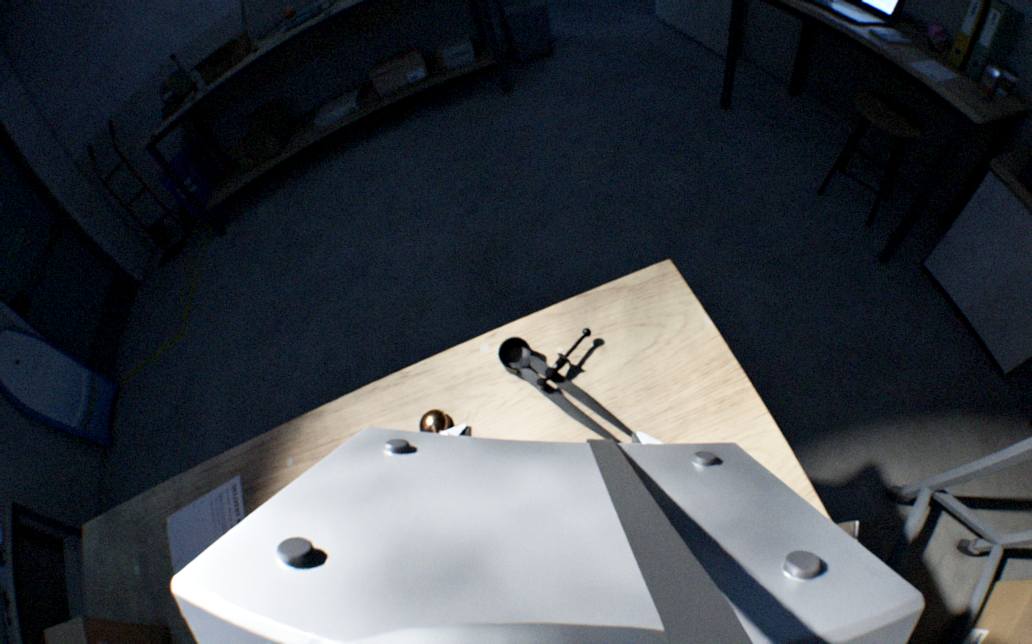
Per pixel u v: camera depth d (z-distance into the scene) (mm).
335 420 376
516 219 1623
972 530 867
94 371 1125
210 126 1750
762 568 52
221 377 1330
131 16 751
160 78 1228
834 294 1346
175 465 1102
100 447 1080
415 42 2198
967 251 1091
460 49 1973
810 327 1286
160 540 281
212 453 1141
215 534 299
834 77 1762
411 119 2196
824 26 1119
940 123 1304
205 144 1813
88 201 1199
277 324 1453
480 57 2115
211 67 1162
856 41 1033
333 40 1879
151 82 1192
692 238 1509
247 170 1829
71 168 960
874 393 1147
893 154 1234
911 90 1364
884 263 1404
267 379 1312
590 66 2334
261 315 1490
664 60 2332
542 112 2054
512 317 1381
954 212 1382
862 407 1129
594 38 2611
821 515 67
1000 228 922
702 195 1628
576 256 1498
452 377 396
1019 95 869
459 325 1379
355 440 86
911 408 1106
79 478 816
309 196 1915
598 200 1645
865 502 981
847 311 1307
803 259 1432
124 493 990
